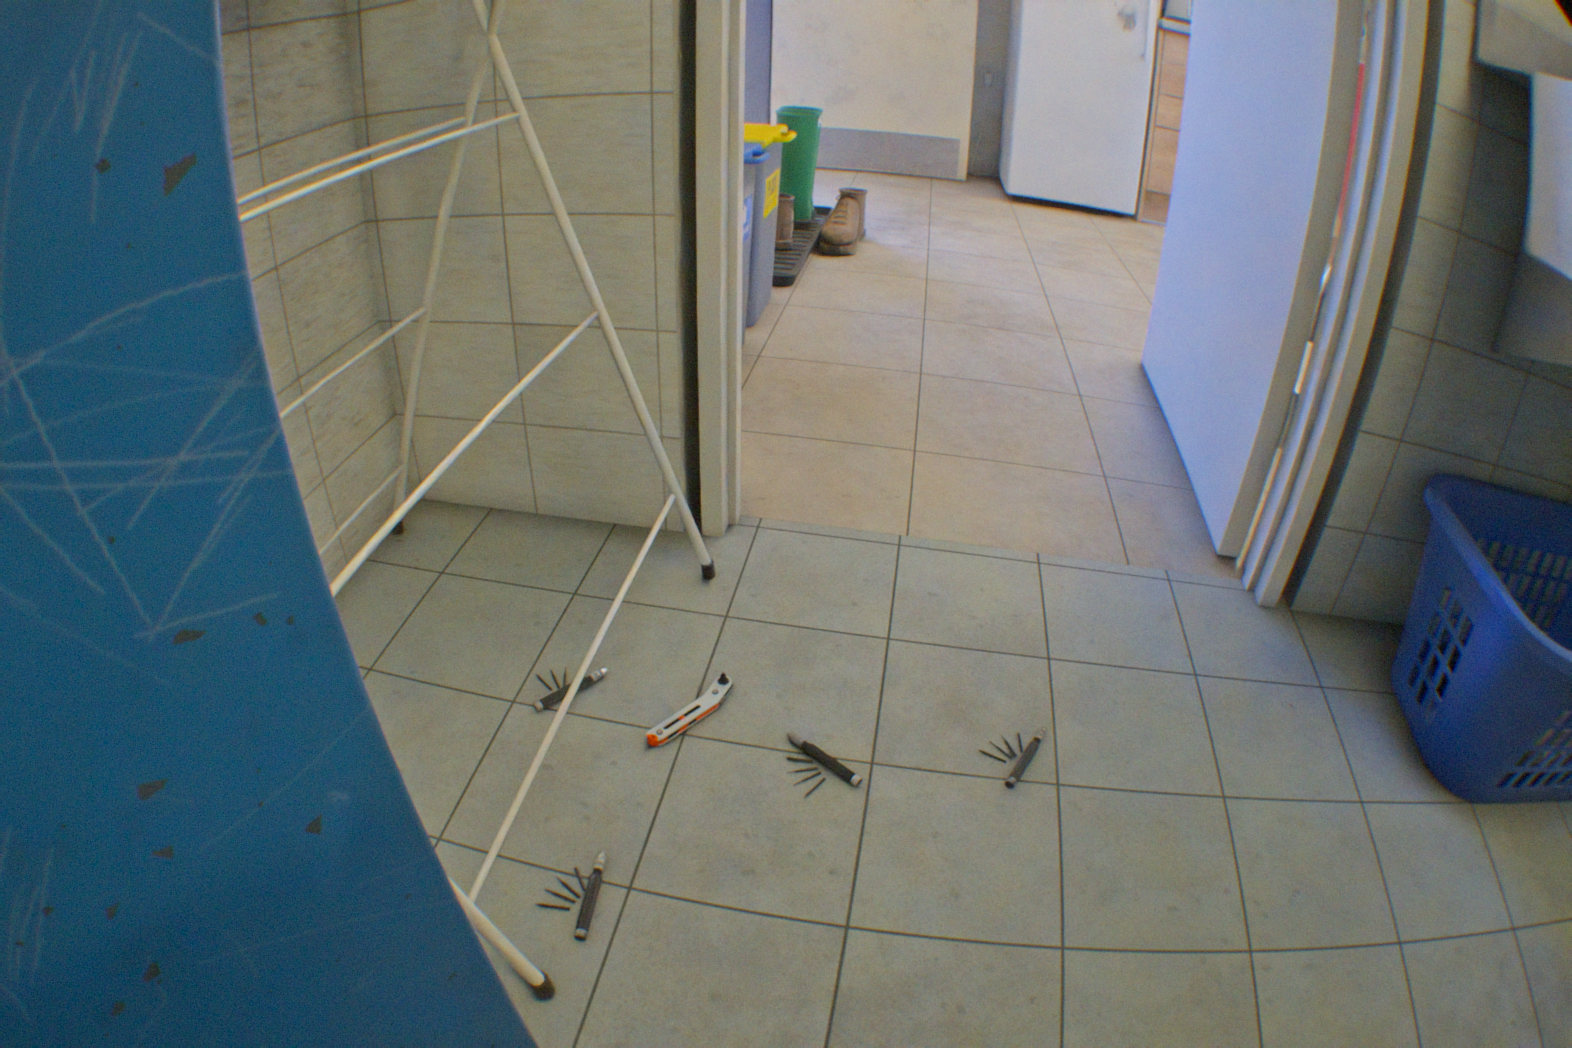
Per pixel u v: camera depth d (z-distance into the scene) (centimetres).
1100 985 63.6
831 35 319.6
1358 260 80.2
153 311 10.3
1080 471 136.8
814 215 270.0
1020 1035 60.4
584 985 64.5
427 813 78.5
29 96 6.9
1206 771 83.5
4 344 8.1
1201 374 132.7
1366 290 79.4
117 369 10.1
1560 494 83.9
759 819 80.2
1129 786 82.6
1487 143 63.3
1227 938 65.9
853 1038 61.0
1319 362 90.4
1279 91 92.0
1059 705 92.8
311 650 15.4
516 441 116.7
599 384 109.0
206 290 11.0
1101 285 228.3
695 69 91.8
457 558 113.9
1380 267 77.2
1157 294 166.6
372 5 82.4
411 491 125.7
